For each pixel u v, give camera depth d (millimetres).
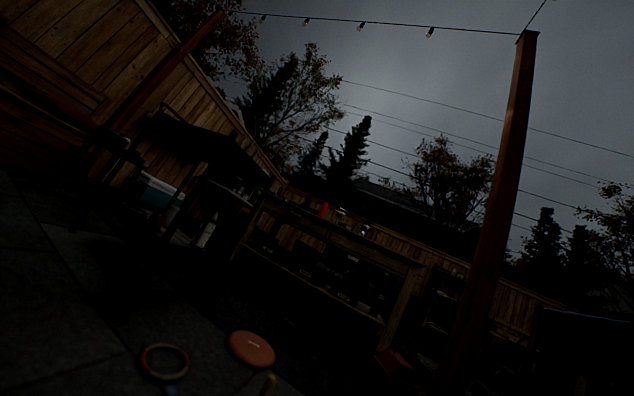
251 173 1007
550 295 4369
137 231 765
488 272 803
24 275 528
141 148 2230
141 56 1866
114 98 1812
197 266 1453
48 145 1193
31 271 556
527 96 1058
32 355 366
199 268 1437
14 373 321
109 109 1810
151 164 2405
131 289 615
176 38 2063
